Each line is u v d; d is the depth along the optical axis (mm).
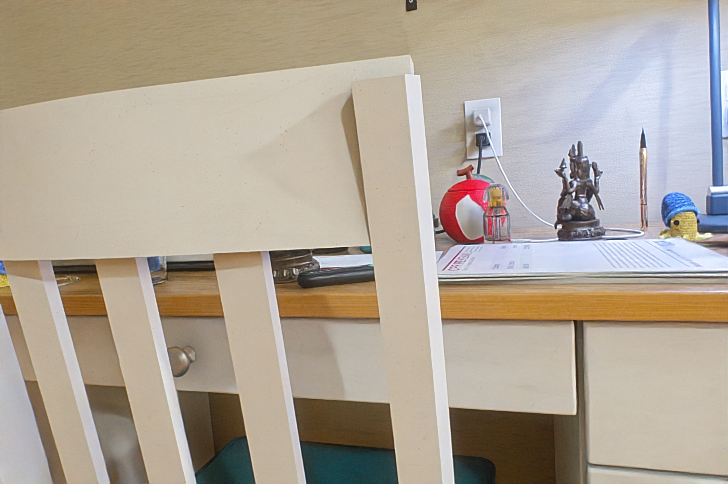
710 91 804
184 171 295
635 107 922
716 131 799
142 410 363
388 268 280
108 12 1233
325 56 1084
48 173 321
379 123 258
